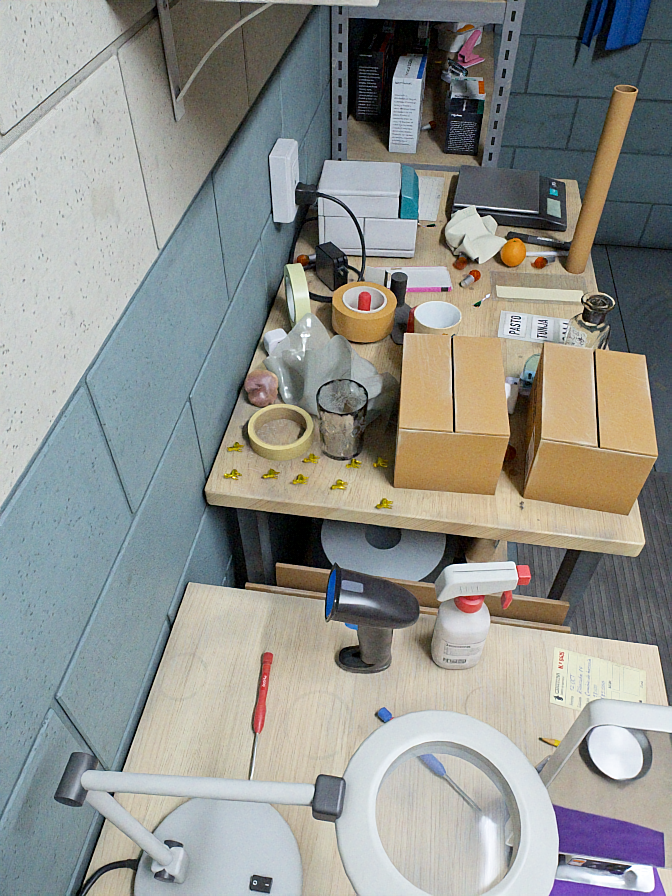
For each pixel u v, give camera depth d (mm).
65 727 630
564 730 801
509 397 1041
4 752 532
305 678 846
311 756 782
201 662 861
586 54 2517
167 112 707
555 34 2487
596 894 689
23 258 484
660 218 2906
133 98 627
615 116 1124
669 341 2555
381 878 412
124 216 634
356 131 1883
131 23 607
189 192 794
